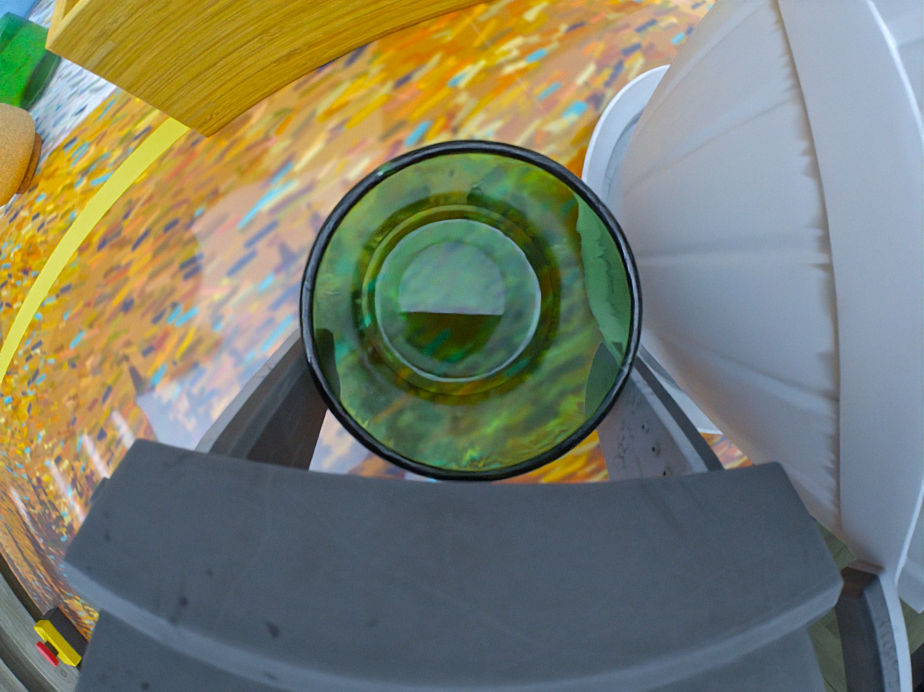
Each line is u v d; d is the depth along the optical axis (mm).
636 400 79
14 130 90
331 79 150
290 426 75
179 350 165
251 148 153
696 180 68
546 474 185
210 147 151
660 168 88
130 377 165
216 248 159
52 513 175
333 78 150
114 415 167
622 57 155
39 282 149
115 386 165
